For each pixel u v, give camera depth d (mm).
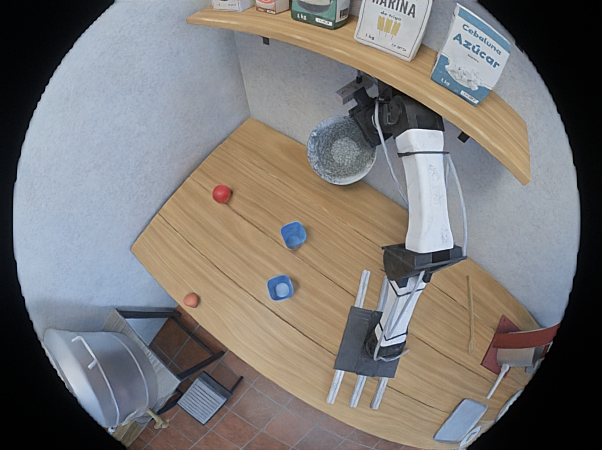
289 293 680
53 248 419
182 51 490
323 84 593
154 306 1138
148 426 1036
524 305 659
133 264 823
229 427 1116
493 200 499
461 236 710
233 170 843
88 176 462
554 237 364
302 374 614
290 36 316
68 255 489
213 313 674
